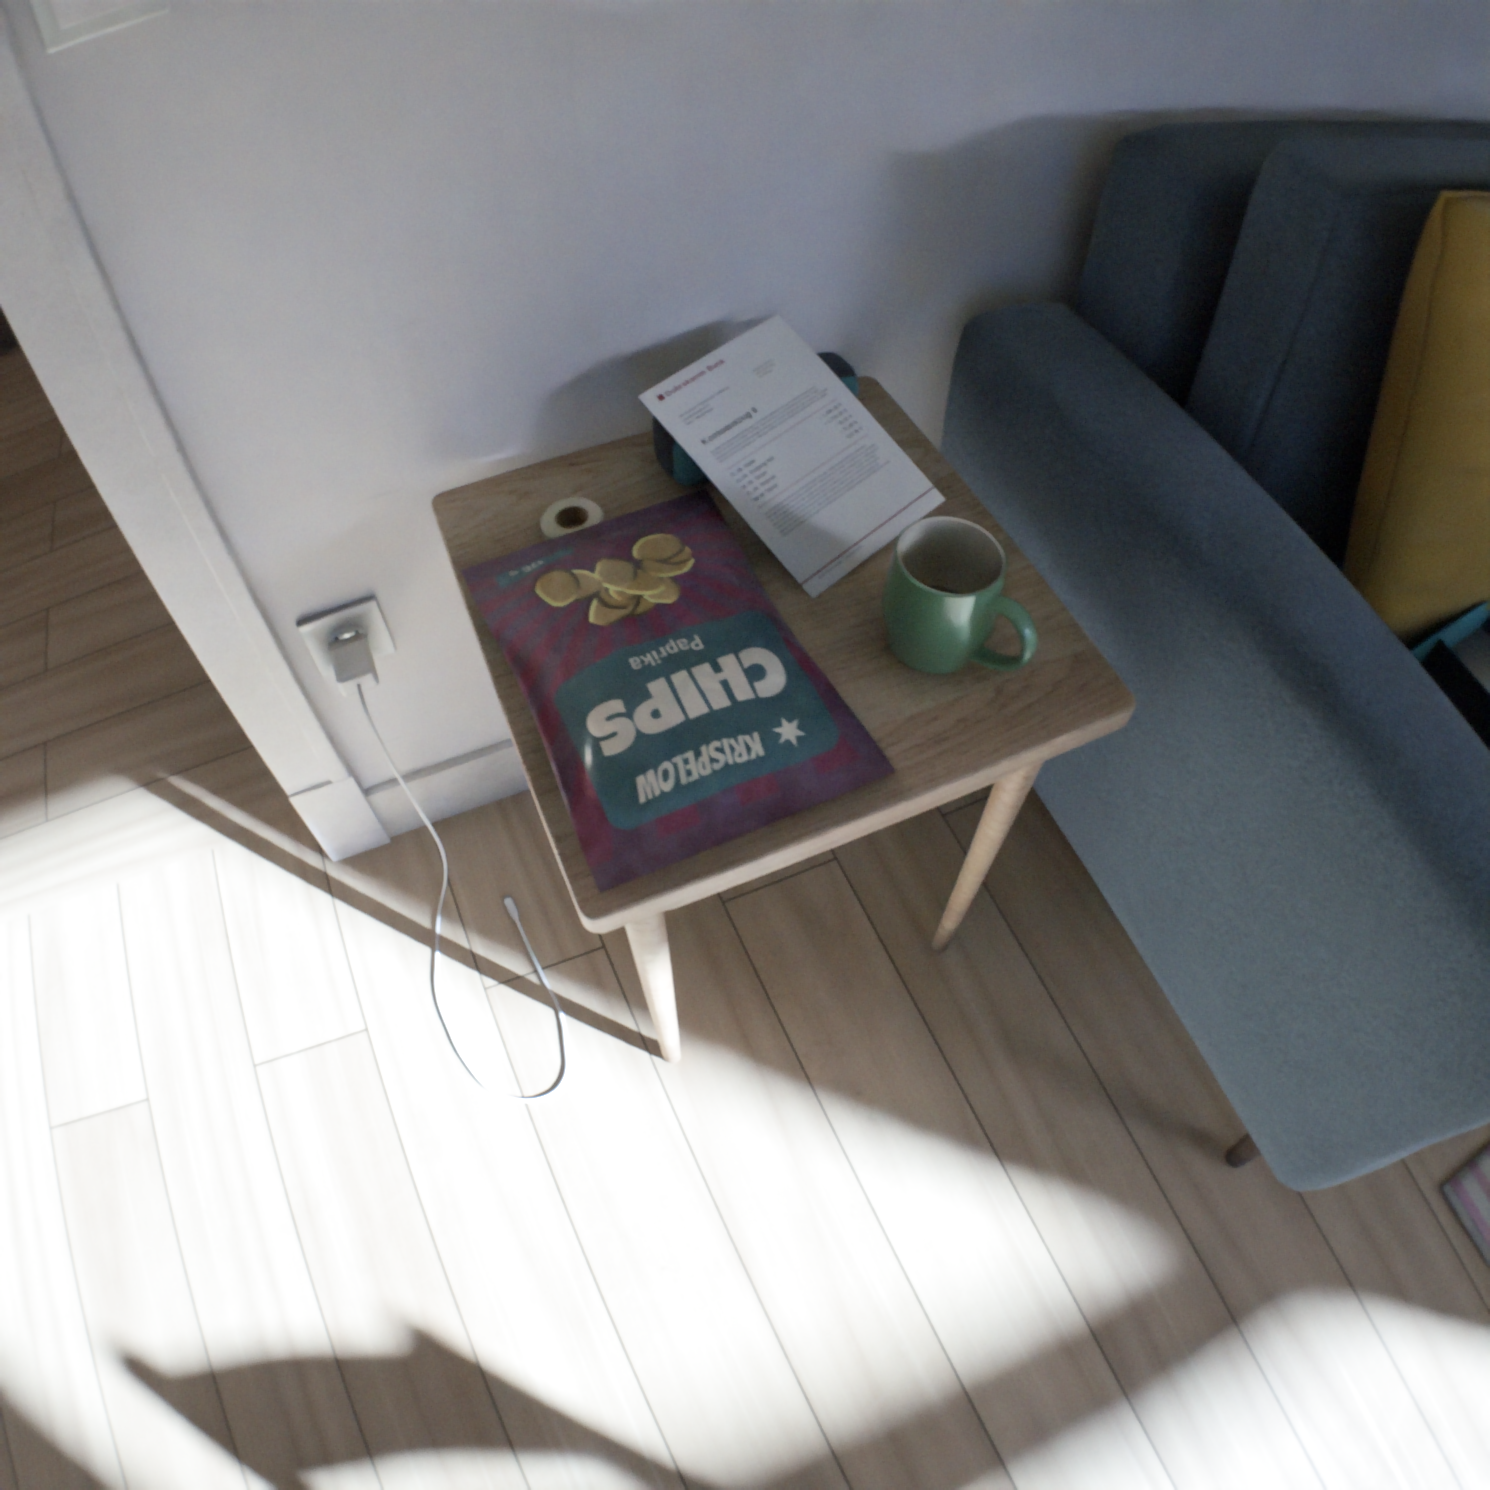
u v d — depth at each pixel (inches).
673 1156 40.26
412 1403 33.83
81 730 52.57
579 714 25.93
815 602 30.46
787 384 32.03
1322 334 27.29
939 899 46.99
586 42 24.04
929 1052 42.76
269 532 32.80
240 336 26.80
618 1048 43.01
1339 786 24.85
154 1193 38.19
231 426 28.99
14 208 20.12
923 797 26.78
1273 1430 32.05
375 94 22.92
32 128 18.71
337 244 25.95
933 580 29.69
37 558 60.81
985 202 33.54
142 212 22.50
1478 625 33.12
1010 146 31.84
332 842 46.75
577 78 24.83
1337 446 31.84
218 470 29.98
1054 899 46.85
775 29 25.62
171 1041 42.42
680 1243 38.11
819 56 26.81
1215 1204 38.09
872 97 28.58
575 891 25.16
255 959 45.01
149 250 23.42
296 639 37.12
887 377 38.89
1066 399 32.01
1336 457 32.36
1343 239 24.59
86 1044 42.03
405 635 39.48
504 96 24.46
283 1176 39.13
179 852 48.21
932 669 28.55
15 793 50.07
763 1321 36.21
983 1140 40.40
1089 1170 39.39
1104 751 35.88
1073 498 32.38
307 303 26.98
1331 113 34.96
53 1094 40.44
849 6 25.70
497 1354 35.22
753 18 25.11
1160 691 31.37
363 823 46.60
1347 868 25.12
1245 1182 38.54
